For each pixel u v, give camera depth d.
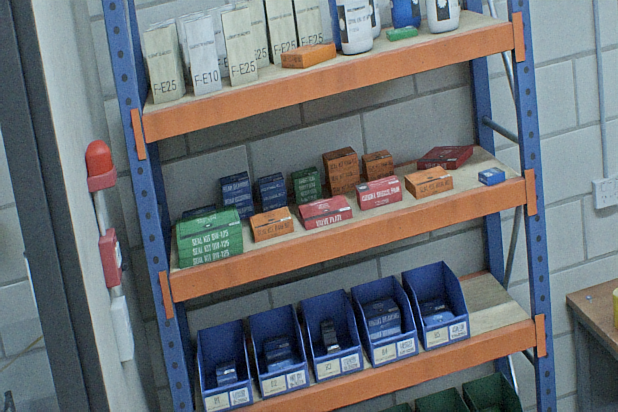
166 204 2.683
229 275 2.338
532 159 2.418
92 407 1.853
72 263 1.783
